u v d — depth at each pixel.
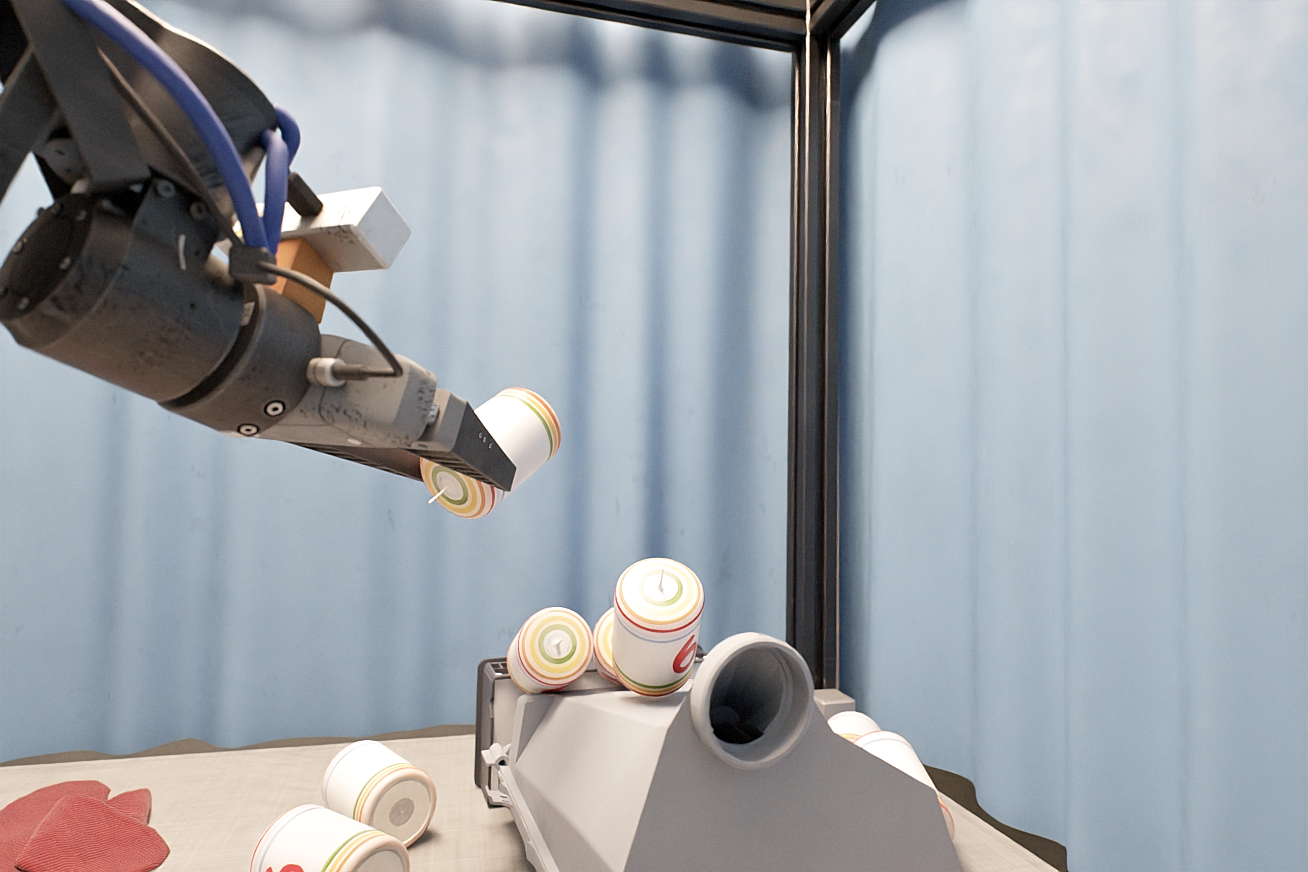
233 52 0.695
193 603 0.680
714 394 0.795
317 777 0.598
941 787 0.769
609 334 0.783
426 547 0.725
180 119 0.247
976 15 0.615
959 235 0.645
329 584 0.693
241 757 0.636
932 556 0.654
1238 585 0.385
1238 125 0.396
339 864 0.384
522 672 0.502
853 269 0.809
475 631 0.736
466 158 0.754
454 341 0.746
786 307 0.825
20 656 0.625
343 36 0.721
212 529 0.681
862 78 0.800
